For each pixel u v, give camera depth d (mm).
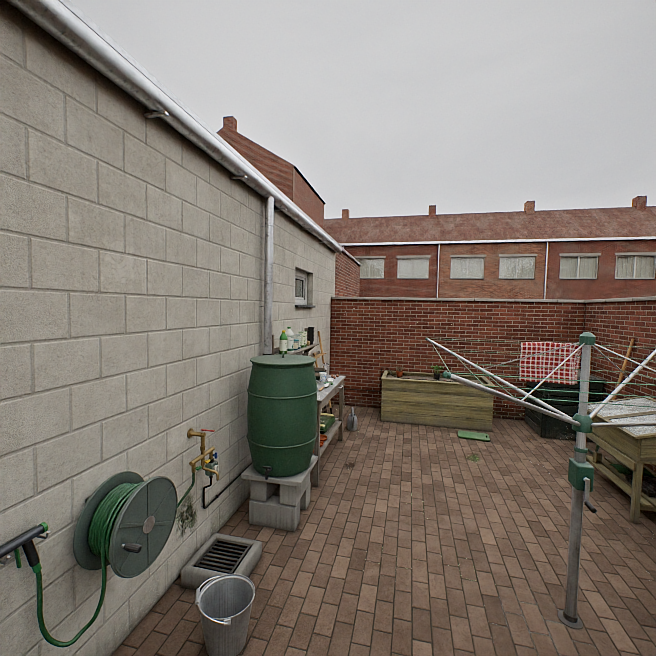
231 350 2825
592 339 1875
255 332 3253
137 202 1816
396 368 6061
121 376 1751
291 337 3643
